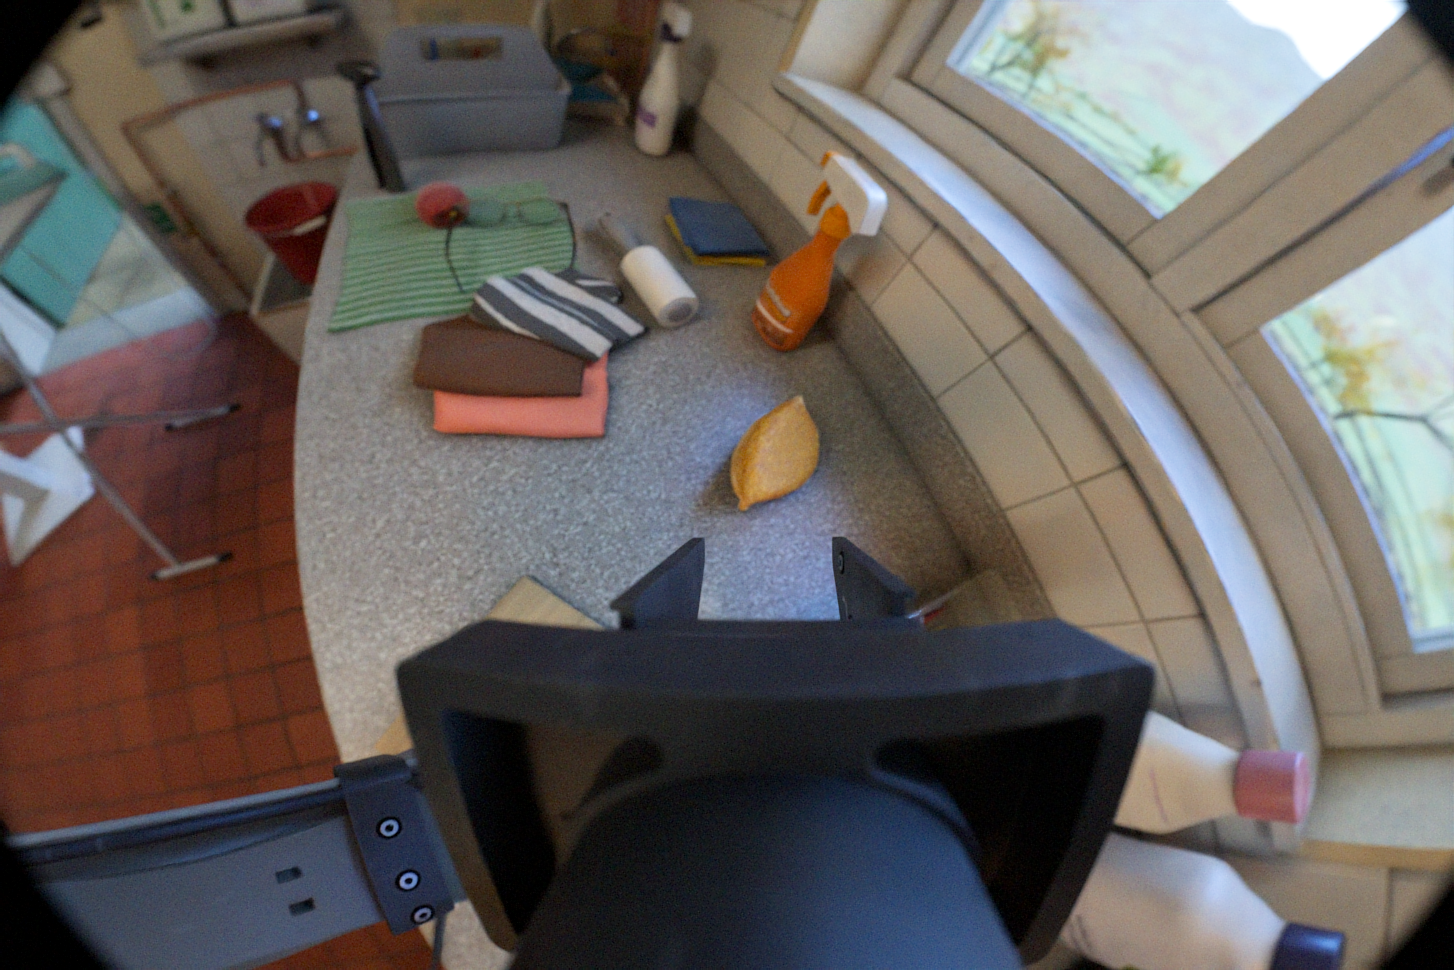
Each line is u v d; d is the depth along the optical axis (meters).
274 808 0.061
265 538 0.855
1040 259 0.322
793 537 0.378
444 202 0.379
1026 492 0.354
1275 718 0.168
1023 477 0.353
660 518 0.348
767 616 0.338
